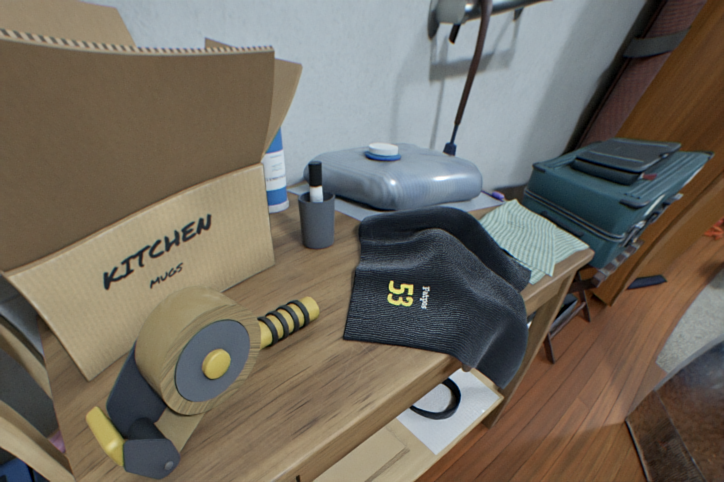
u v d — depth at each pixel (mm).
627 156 814
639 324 1605
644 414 1103
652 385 1367
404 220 476
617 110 1003
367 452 943
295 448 339
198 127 229
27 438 322
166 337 247
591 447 1190
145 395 313
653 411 1047
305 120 543
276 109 298
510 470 1146
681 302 1753
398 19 524
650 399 1057
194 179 287
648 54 927
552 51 817
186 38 386
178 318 249
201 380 294
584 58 926
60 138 187
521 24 700
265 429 349
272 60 218
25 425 329
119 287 326
